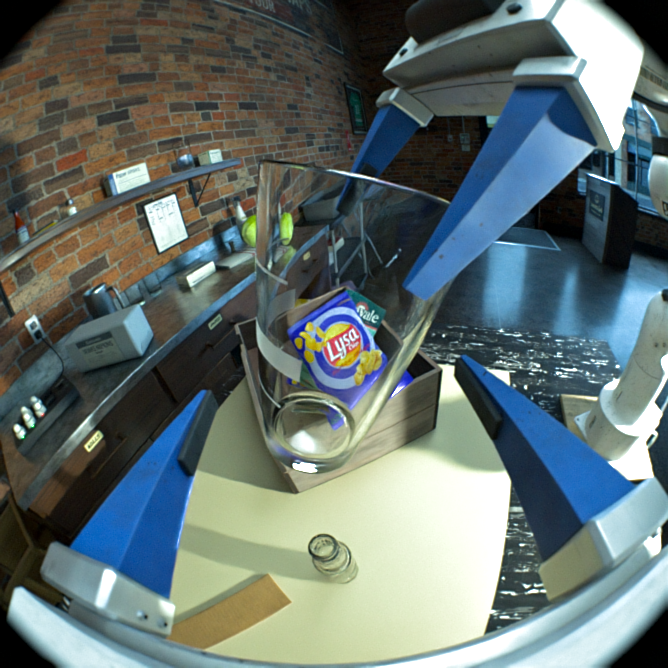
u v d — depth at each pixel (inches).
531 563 9.87
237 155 66.48
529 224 159.26
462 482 15.31
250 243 55.27
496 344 24.91
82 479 21.39
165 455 2.68
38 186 25.57
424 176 168.77
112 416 25.83
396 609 9.97
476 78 2.75
